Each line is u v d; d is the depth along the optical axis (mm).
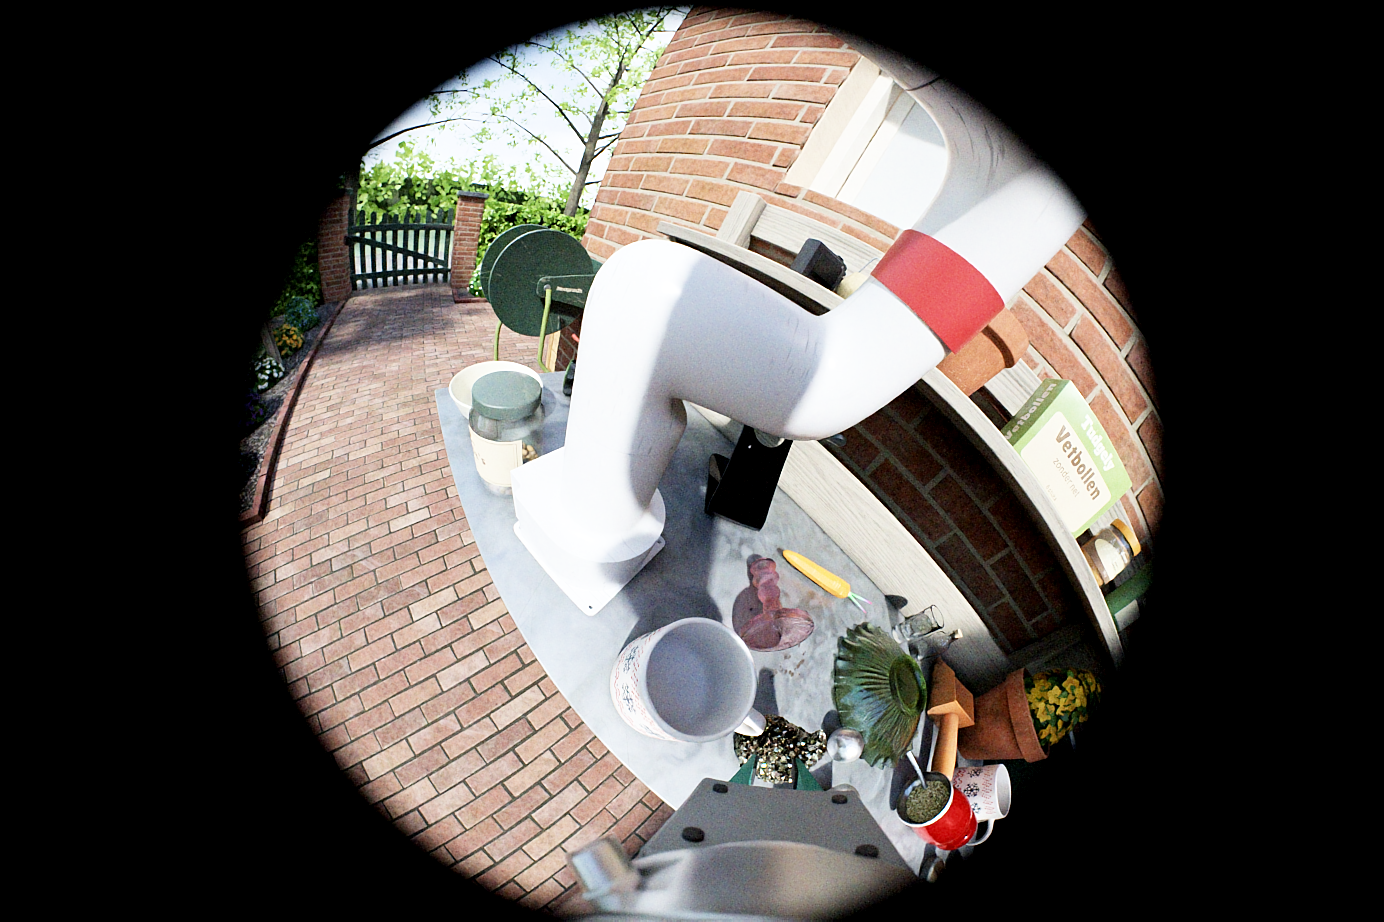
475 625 692
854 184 389
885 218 395
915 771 187
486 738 466
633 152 511
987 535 341
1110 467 111
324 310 935
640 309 100
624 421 135
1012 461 182
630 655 171
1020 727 142
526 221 2243
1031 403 196
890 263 92
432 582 690
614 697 171
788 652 282
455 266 2096
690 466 450
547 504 208
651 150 479
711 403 138
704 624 183
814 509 491
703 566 325
